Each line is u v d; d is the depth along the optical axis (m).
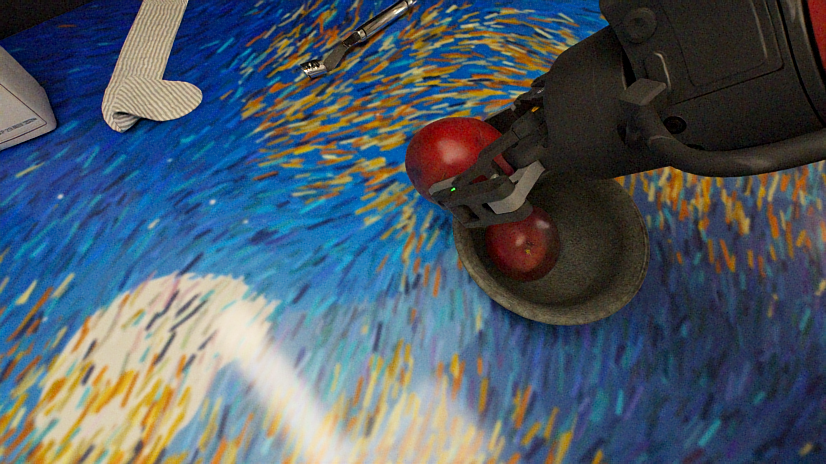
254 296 0.395
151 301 0.391
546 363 0.374
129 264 0.406
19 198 0.435
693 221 0.442
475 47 0.548
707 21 0.133
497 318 0.391
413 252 0.419
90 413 0.348
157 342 0.375
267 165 0.460
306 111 0.495
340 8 0.576
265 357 0.371
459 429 0.349
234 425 0.347
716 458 0.344
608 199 0.392
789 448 0.349
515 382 0.367
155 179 0.449
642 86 0.151
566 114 0.195
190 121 0.484
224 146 0.470
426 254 0.418
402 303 0.396
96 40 0.538
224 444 0.341
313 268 0.409
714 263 0.421
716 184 0.463
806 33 0.117
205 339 0.377
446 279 0.407
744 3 0.124
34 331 0.376
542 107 0.252
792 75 0.123
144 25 0.546
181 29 0.551
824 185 0.466
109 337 0.376
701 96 0.145
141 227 0.424
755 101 0.134
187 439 0.342
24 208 0.430
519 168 0.230
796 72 0.123
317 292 0.398
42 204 0.433
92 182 0.446
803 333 0.392
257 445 0.341
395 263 0.413
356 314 0.390
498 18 0.574
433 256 0.417
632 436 0.350
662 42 0.147
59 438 0.340
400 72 0.526
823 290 0.411
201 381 0.361
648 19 0.143
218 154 0.465
